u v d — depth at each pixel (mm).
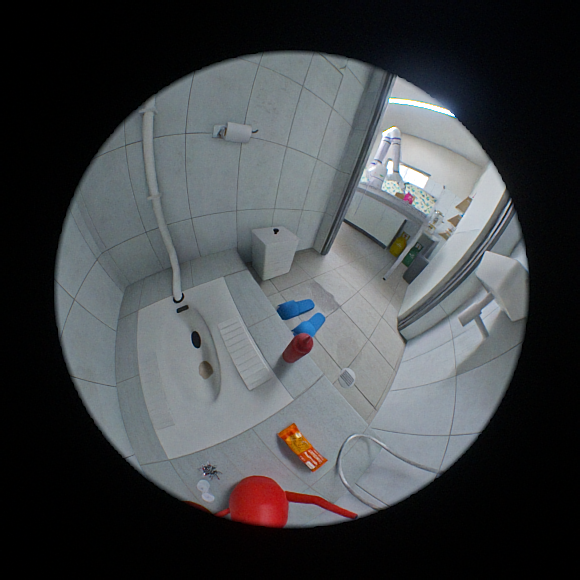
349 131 415
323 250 1183
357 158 544
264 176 507
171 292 425
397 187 1326
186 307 429
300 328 587
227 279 557
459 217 531
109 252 194
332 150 524
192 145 206
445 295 431
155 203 253
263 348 396
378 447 171
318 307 774
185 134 152
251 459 143
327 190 806
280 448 184
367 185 917
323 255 1231
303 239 1106
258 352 381
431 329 523
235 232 672
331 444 201
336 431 233
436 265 729
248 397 277
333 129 387
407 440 127
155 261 429
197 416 188
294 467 140
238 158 363
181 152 200
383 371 542
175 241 457
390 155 1342
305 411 278
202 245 586
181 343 389
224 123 197
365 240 2149
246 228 699
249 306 493
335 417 269
